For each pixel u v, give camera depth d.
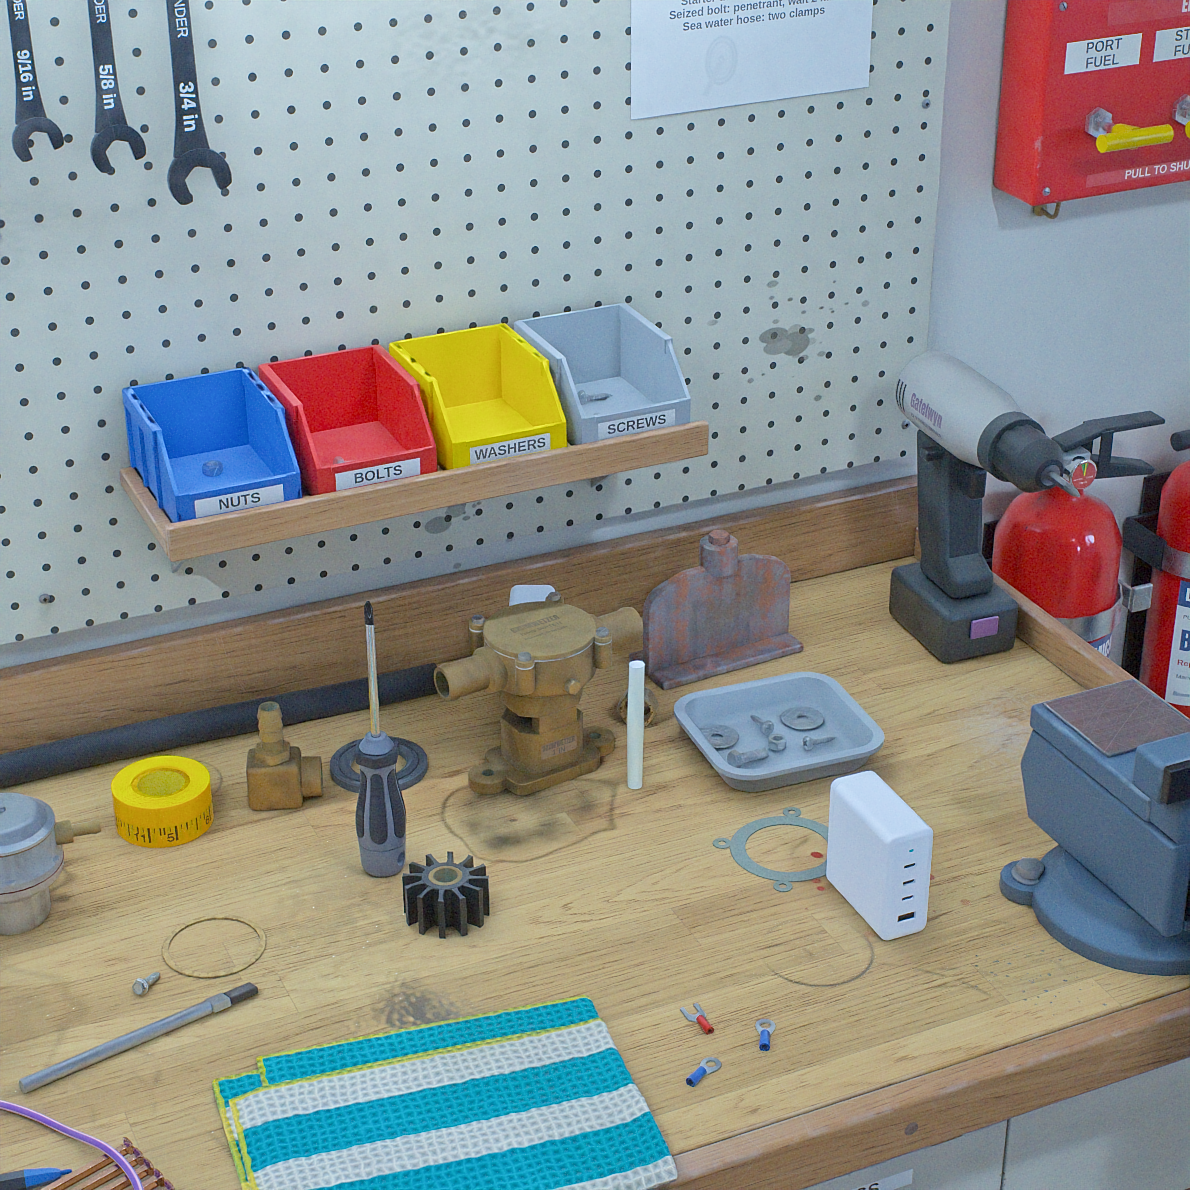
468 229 1.635
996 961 1.450
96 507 1.605
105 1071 1.361
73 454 1.580
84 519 1.605
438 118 1.588
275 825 1.593
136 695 1.689
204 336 1.584
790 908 1.502
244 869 1.546
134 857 1.559
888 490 1.910
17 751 1.638
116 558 1.629
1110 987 1.426
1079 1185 1.497
